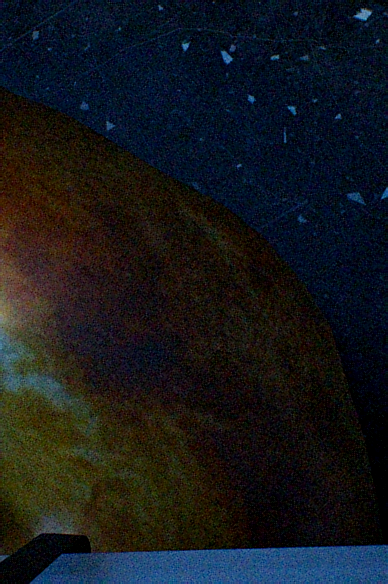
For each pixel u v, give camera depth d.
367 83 0.117
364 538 0.082
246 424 0.077
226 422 0.077
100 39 0.132
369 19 0.117
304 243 0.118
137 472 0.076
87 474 0.078
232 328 0.081
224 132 0.123
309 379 0.084
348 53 0.118
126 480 0.076
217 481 0.075
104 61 0.131
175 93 0.127
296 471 0.078
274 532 0.076
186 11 0.127
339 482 0.082
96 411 0.077
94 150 0.089
